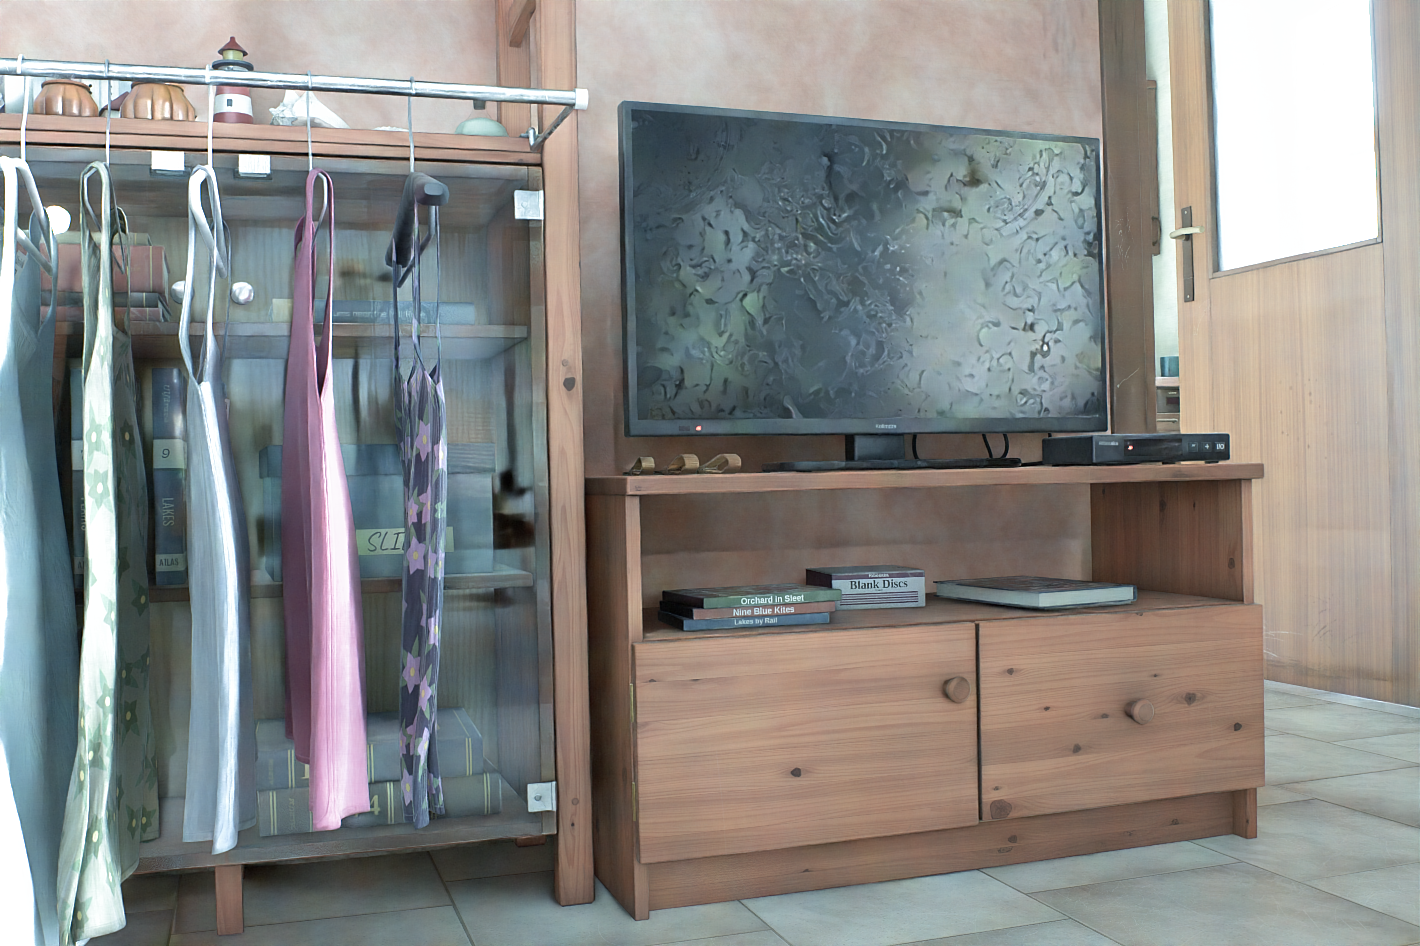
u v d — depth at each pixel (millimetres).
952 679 1665
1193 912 1562
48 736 1226
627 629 1587
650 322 1761
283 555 1389
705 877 1643
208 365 1122
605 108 2012
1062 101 2260
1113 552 2147
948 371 1909
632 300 1754
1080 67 2272
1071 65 2266
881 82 2155
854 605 1879
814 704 1635
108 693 1099
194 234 1159
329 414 1112
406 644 1202
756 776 1611
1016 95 2232
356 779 1150
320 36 1884
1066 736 1745
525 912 1627
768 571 2086
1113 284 2271
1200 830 1870
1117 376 2271
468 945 1513
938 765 1687
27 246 1231
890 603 1890
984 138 1933
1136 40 2308
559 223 1648
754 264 1811
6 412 1118
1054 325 1969
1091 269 1992
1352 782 2175
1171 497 2007
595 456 2003
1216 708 1820
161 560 1570
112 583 1114
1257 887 1647
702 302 1786
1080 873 1731
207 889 1735
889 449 1897
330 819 1082
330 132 1566
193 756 1137
